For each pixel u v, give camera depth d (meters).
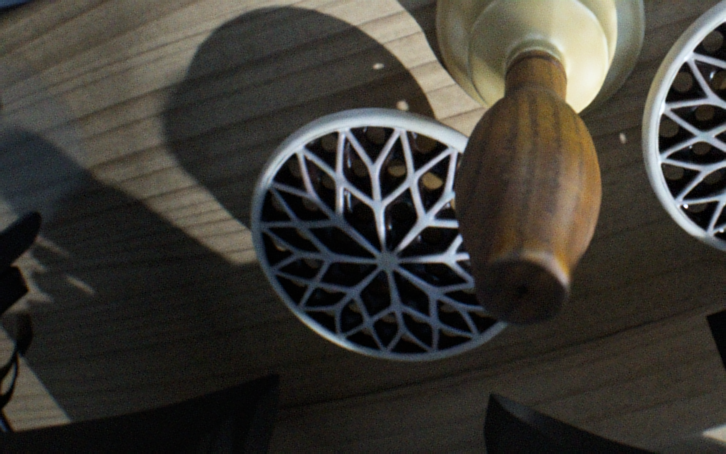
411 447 0.214
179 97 0.210
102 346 0.230
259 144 0.219
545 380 0.239
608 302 0.257
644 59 0.233
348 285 0.198
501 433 0.101
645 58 0.233
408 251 0.199
